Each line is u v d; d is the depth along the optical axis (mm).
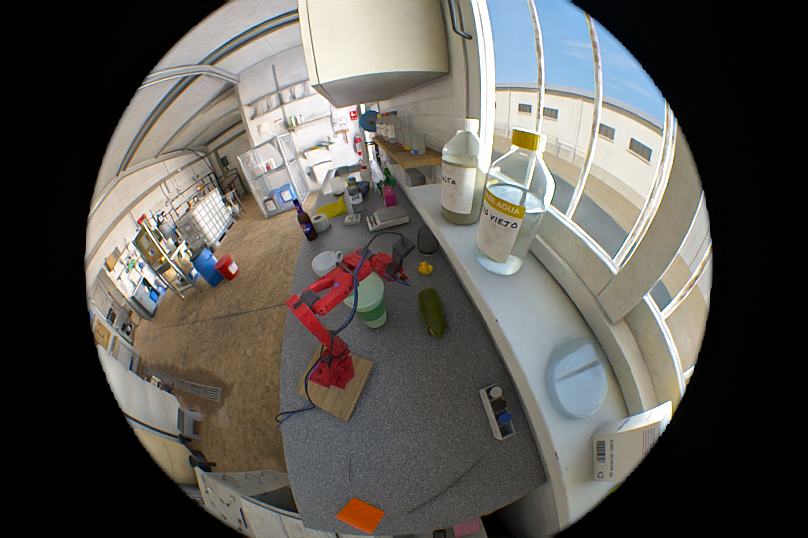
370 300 376
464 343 435
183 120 1334
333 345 317
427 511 137
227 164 4582
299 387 365
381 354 441
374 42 181
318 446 268
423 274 617
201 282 2133
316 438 283
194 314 1623
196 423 581
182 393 756
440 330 431
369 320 441
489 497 136
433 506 147
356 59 204
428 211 339
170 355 1061
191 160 3100
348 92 387
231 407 864
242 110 2032
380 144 679
